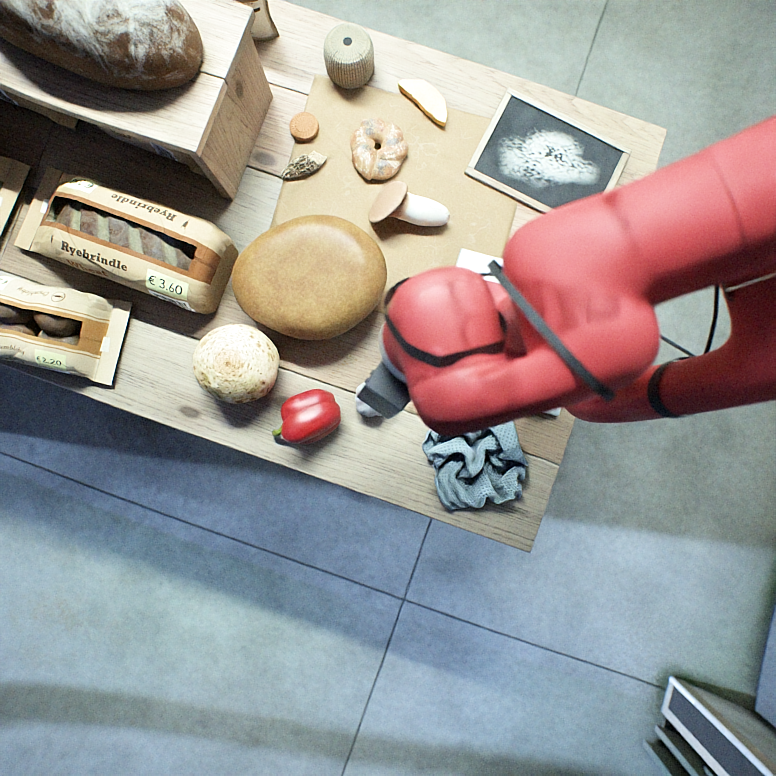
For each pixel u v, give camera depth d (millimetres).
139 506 1617
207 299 772
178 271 726
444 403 366
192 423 814
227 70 645
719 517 1607
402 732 1581
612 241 312
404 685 1588
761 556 1601
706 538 1604
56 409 1632
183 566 1608
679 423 1621
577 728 1579
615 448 1618
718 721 1390
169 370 818
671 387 438
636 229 306
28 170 819
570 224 327
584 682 1586
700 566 1600
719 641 1589
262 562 1607
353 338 819
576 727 1579
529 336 350
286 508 1615
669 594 1597
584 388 331
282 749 1580
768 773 1269
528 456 809
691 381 422
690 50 1676
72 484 1621
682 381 430
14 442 1628
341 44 767
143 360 819
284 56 841
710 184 289
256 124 812
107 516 1616
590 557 1603
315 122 821
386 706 1585
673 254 301
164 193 831
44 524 1616
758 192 278
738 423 1620
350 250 721
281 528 1612
